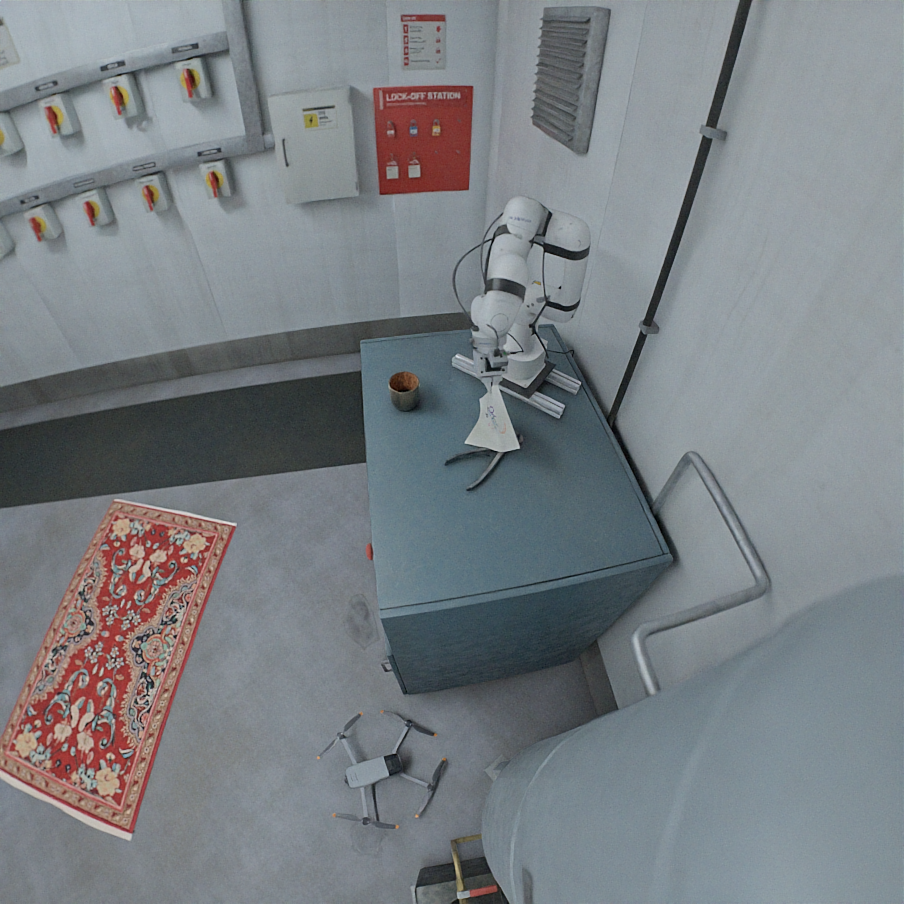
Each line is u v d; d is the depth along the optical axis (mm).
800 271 558
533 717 1565
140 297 2273
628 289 1087
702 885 155
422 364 1329
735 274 703
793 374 610
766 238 612
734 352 744
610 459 1111
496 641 1130
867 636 195
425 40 1619
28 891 958
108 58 1301
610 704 1428
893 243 398
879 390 457
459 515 999
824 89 425
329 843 1248
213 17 1358
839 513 542
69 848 1089
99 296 2187
